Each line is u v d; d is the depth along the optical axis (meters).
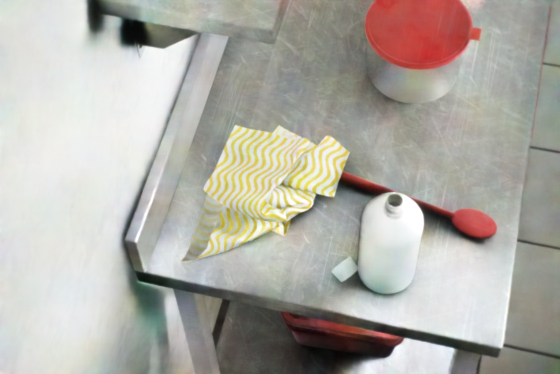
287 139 1.723
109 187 1.422
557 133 2.815
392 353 2.222
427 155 1.707
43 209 1.198
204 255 1.591
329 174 1.667
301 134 1.735
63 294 1.323
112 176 1.426
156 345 1.869
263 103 1.772
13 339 1.187
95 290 1.450
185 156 1.704
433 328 1.539
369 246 1.465
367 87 1.786
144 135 1.539
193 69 1.688
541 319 2.520
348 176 1.667
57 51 1.150
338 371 2.202
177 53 1.633
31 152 1.131
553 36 2.999
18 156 1.099
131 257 1.562
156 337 1.857
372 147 1.718
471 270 1.590
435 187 1.673
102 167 1.376
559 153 2.782
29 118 1.109
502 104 1.760
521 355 2.470
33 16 1.071
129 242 1.519
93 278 1.431
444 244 1.615
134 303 1.666
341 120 1.749
